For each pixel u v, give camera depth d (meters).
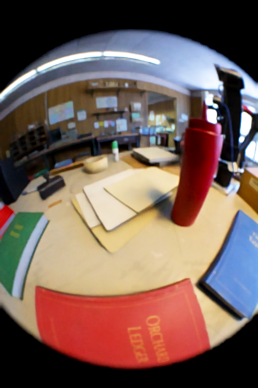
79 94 1.438
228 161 0.226
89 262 0.136
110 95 1.753
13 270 0.064
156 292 0.082
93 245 0.161
